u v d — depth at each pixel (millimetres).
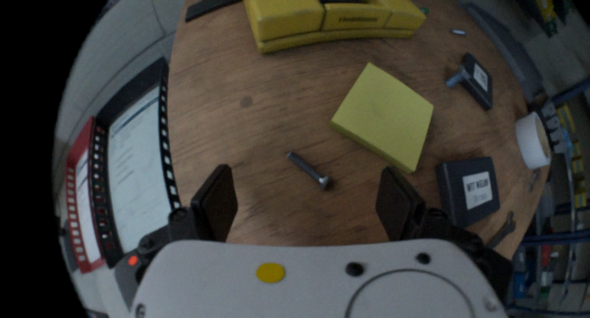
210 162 124
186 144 120
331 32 155
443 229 68
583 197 456
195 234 52
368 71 160
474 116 208
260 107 141
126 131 206
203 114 127
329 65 164
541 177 268
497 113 233
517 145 239
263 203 130
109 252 125
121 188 189
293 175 138
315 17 126
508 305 1190
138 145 216
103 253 105
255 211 127
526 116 227
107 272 125
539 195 250
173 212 59
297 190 137
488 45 312
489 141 208
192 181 117
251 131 136
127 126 208
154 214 212
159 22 146
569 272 502
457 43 247
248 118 137
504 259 58
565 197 822
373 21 153
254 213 127
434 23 243
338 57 169
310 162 143
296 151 142
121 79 167
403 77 184
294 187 137
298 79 154
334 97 158
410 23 168
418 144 158
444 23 257
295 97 150
